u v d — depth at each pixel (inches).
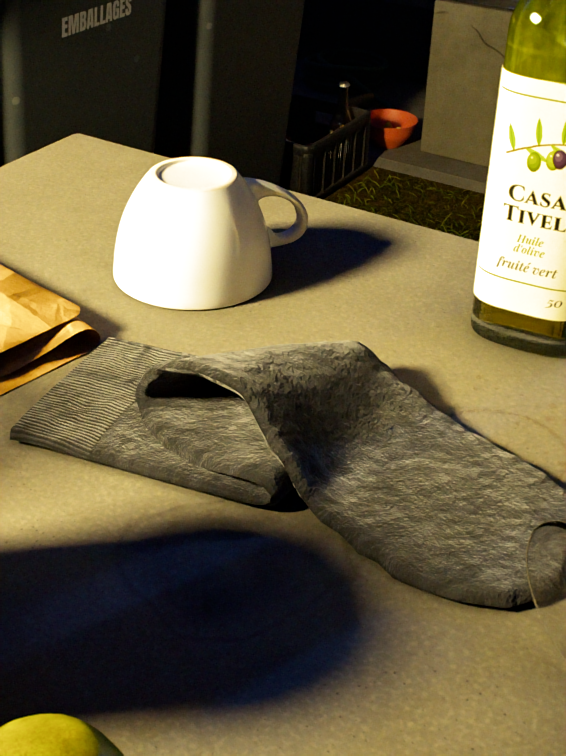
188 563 19.91
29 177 33.88
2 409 23.78
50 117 79.85
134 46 84.64
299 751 16.59
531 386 24.74
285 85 105.57
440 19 118.63
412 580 19.37
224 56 94.93
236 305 27.57
